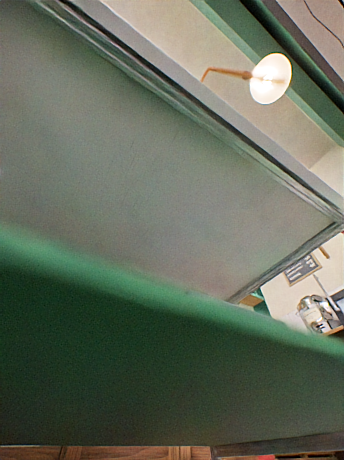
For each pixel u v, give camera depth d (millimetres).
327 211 670
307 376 162
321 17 2169
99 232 737
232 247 805
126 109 485
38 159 558
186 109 463
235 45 2064
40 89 456
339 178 2561
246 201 665
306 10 2133
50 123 501
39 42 406
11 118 492
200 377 157
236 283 968
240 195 649
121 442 561
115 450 810
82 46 411
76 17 363
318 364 142
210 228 737
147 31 2031
